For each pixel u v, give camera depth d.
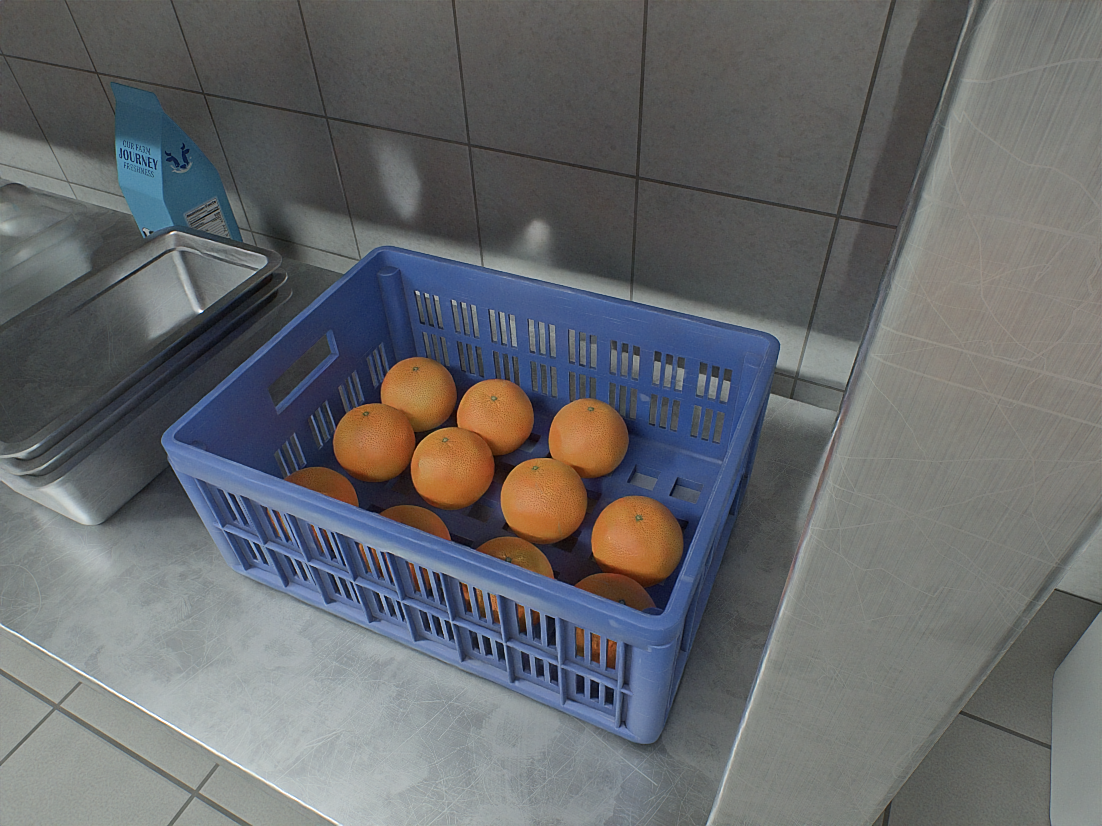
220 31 0.889
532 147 0.798
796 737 0.168
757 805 0.199
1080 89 0.070
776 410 0.799
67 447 0.621
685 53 0.665
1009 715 0.757
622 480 0.719
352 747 0.554
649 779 0.532
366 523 0.491
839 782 0.172
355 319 0.726
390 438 0.686
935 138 0.080
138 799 0.723
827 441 0.764
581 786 0.530
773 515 0.698
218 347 0.744
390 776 0.539
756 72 0.648
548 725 0.562
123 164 0.860
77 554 0.689
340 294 0.694
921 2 0.564
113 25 0.962
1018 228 0.080
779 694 0.160
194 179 0.870
